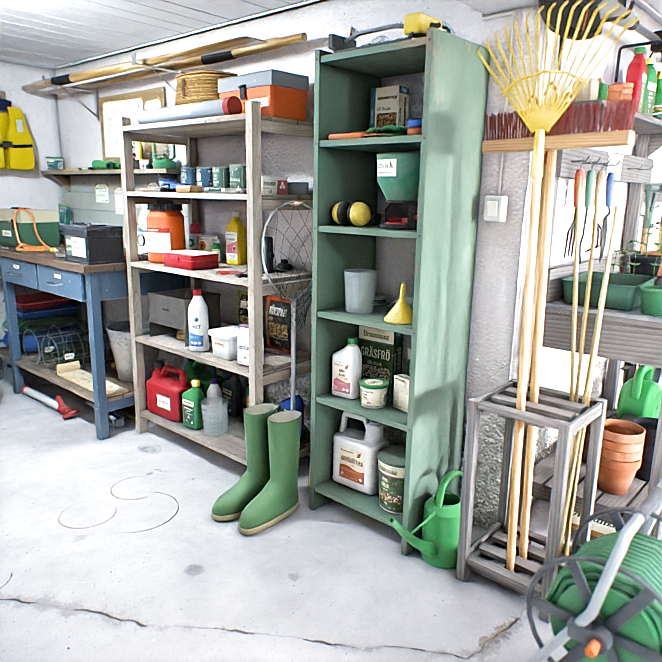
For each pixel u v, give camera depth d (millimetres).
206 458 2740
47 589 1836
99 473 2580
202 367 3216
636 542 1463
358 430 2320
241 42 2317
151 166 3062
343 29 2282
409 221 1904
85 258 2743
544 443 2381
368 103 2158
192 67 2770
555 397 1875
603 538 1514
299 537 2127
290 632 1671
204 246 2859
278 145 2605
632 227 2635
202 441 2637
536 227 1611
